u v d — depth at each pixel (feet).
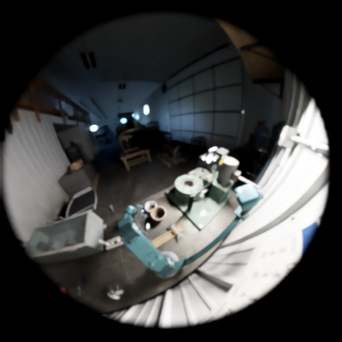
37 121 2.345
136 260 1.019
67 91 7.567
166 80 14.670
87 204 2.695
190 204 1.771
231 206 1.859
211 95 9.329
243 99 6.070
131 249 0.560
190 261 0.732
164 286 0.607
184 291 0.442
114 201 5.602
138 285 0.603
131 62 7.335
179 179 2.431
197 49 4.944
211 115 11.129
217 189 1.930
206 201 2.115
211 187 1.979
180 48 5.137
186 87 12.043
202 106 11.646
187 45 4.491
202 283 0.449
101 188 6.997
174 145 18.273
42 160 3.142
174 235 1.442
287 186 0.427
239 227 1.217
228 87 6.695
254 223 0.749
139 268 0.884
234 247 0.742
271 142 1.670
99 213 4.536
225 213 1.728
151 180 7.746
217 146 12.568
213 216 1.674
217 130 11.417
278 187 0.620
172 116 19.450
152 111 27.795
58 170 4.966
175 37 3.347
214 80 7.524
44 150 3.419
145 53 5.878
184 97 13.659
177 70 10.909
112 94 17.703
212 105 10.098
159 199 2.480
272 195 0.706
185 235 1.458
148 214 2.028
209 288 0.308
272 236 0.290
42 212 2.120
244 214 0.740
